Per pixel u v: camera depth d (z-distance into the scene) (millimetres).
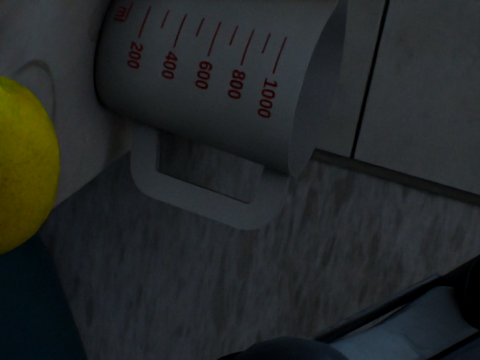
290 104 659
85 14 671
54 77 654
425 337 141
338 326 144
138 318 986
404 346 140
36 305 767
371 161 850
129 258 966
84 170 742
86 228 970
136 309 984
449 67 803
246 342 957
